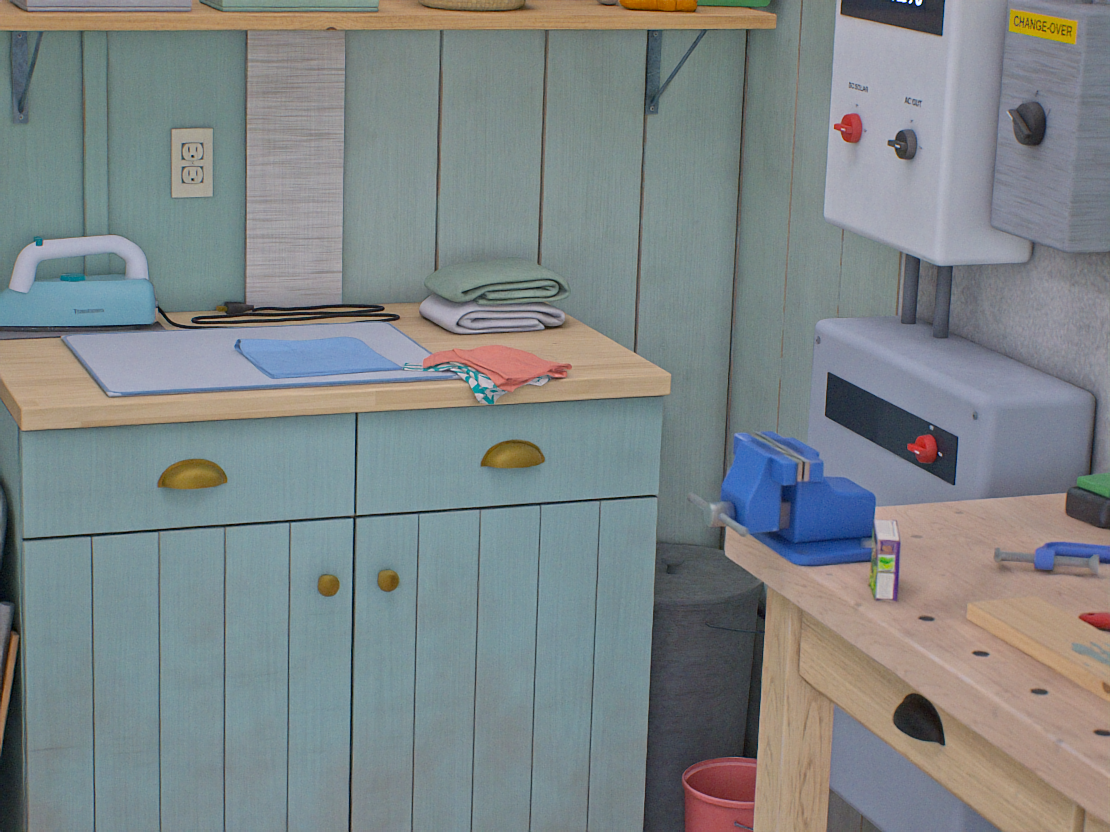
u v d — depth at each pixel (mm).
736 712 4435
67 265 4193
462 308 4168
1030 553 3082
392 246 4381
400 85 4316
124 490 3711
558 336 4183
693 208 4560
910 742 2880
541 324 4222
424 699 3961
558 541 3975
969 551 3081
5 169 4120
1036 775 2626
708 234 4583
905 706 2849
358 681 3915
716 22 4184
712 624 4339
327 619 3872
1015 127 3438
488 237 4438
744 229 4574
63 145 4143
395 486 3857
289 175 4270
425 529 3892
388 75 4304
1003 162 3507
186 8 3915
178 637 3795
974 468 3467
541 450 3927
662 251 4560
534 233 4466
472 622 3958
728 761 4320
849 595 2898
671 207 4545
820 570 2987
